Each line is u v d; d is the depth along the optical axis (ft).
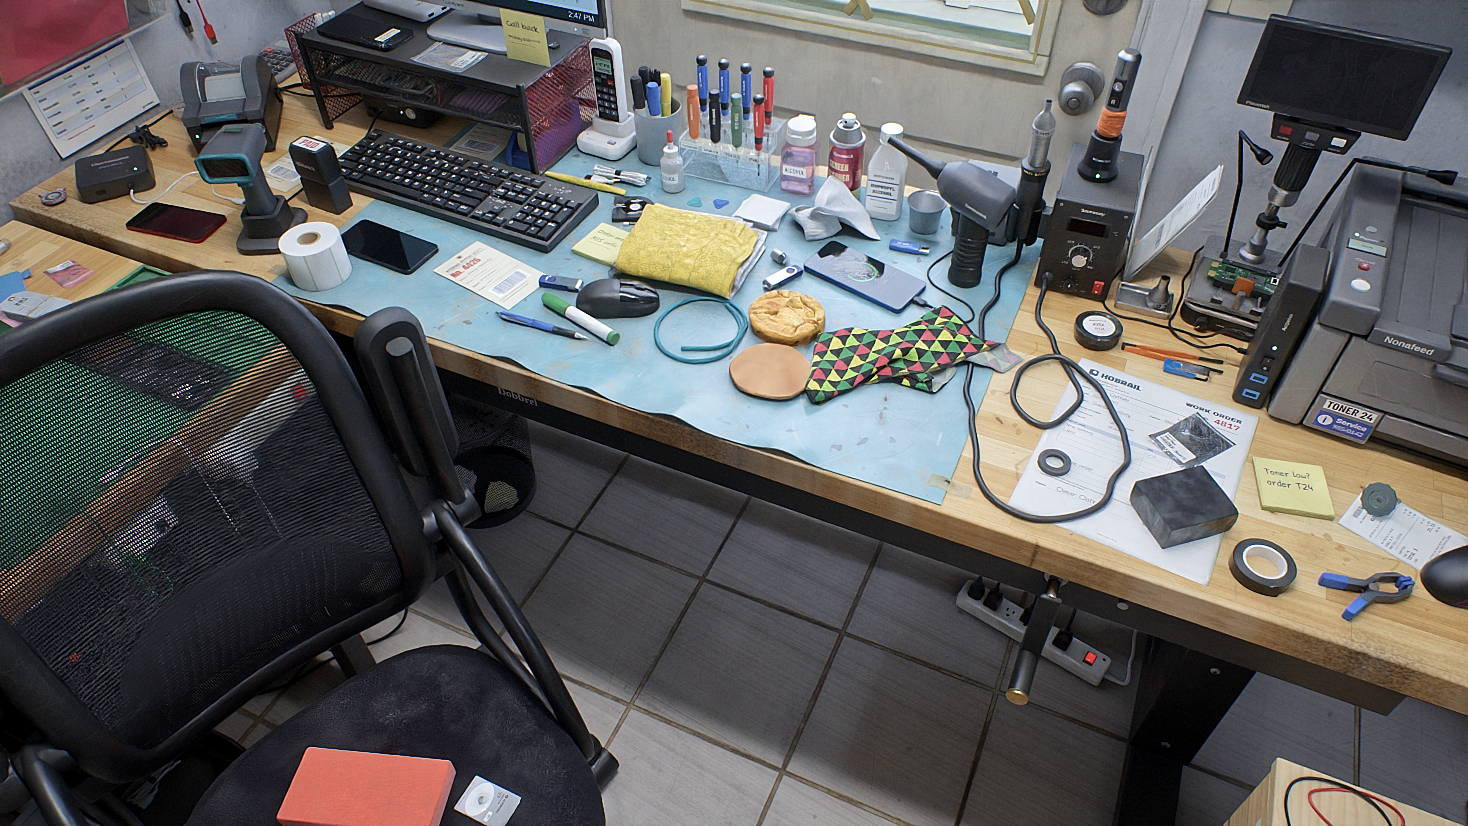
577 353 4.143
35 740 3.410
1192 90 4.671
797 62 5.566
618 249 4.613
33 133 5.119
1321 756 5.605
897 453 3.728
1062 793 5.471
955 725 5.759
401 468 7.211
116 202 4.994
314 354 3.596
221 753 5.665
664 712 5.835
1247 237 5.037
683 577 6.511
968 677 5.977
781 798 5.467
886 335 4.094
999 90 5.175
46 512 3.275
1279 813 3.466
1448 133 4.337
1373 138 4.478
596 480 7.110
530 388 4.124
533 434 7.436
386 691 4.179
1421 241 3.776
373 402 6.774
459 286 4.470
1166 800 5.190
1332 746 5.646
